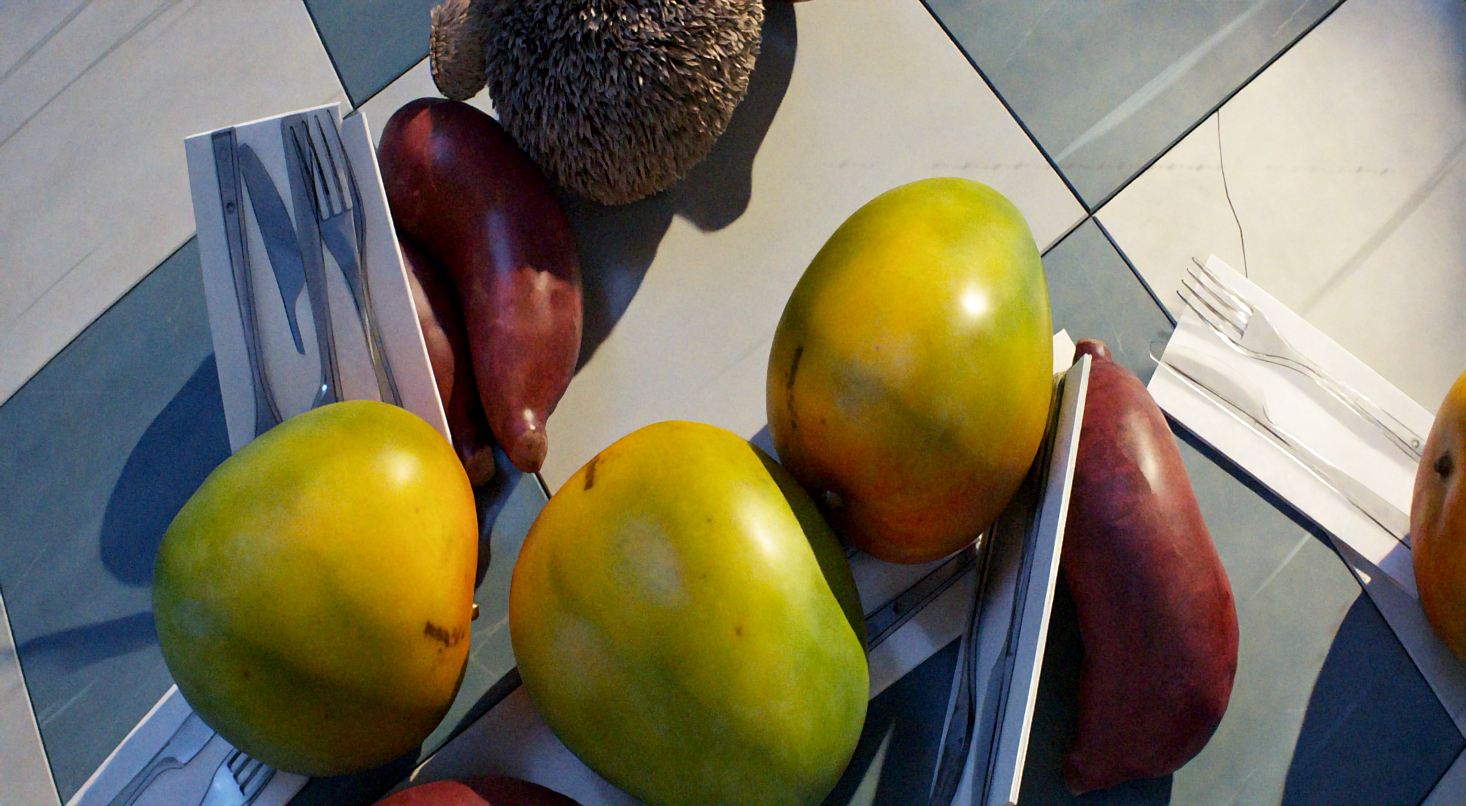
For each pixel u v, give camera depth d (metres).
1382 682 0.595
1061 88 0.735
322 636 0.509
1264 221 0.698
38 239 0.721
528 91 0.633
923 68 0.743
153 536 0.642
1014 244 0.570
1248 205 0.702
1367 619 0.608
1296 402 0.651
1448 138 0.719
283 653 0.505
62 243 0.719
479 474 0.635
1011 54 0.745
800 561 0.523
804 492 0.555
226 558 0.508
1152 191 0.707
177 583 0.513
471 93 0.657
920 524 0.538
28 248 0.719
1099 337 0.673
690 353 0.676
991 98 0.733
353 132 0.582
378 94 0.749
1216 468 0.642
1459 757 0.577
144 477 0.656
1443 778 0.574
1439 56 0.743
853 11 0.760
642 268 0.696
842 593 0.533
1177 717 0.544
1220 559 0.562
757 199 0.711
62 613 0.624
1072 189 0.710
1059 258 0.692
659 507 0.519
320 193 0.586
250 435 0.606
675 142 0.646
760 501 0.528
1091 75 0.739
